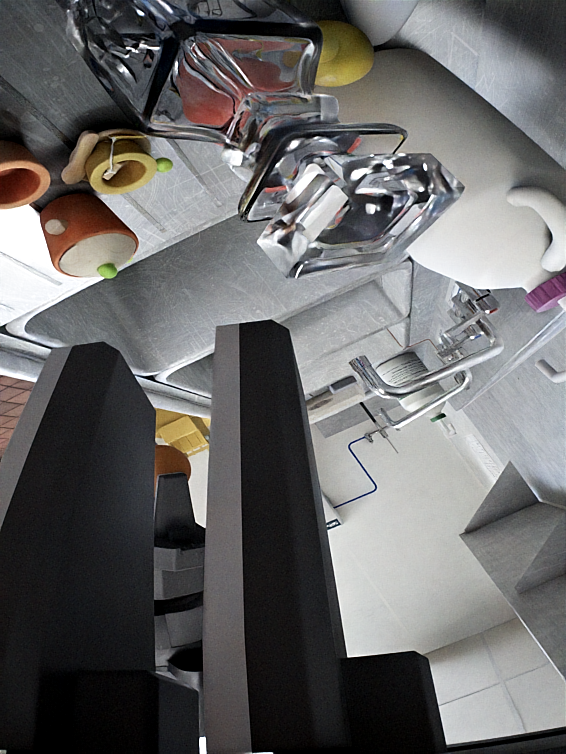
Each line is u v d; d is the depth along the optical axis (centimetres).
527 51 41.9
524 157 39.1
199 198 56.4
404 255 98.8
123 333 105.4
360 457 396.7
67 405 6.6
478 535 193.3
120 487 6.8
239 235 107.7
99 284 110.4
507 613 357.0
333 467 399.0
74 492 5.6
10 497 5.5
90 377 7.1
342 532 389.3
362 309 146.6
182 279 108.2
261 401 6.2
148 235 59.3
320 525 5.5
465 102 40.9
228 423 6.0
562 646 75.7
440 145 40.1
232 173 54.3
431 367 222.7
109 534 6.2
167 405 119.5
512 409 157.5
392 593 374.7
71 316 86.0
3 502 5.4
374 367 197.2
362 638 372.2
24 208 46.2
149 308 108.4
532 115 49.1
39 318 74.2
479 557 159.7
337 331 146.8
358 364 78.5
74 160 41.0
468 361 88.4
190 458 419.8
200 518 410.1
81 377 7.1
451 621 363.2
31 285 58.8
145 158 41.6
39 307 64.2
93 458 6.2
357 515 389.6
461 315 105.1
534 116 48.9
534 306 43.6
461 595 365.5
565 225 35.0
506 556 146.4
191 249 109.1
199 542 42.7
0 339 67.2
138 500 7.4
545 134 49.7
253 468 5.4
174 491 43.2
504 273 42.7
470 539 192.6
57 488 5.5
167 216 57.2
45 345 75.5
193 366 140.6
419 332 170.5
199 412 138.6
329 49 34.6
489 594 362.0
